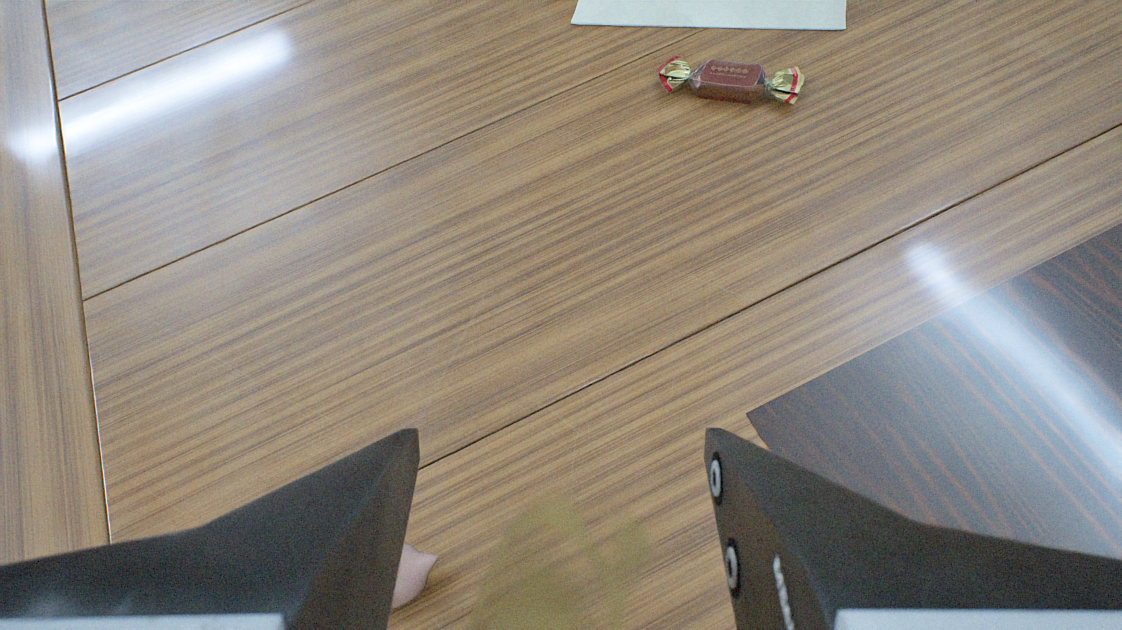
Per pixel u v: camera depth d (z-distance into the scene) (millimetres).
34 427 360
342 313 371
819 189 370
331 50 479
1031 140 368
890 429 303
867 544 84
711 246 361
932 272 338
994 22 412
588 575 290
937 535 86
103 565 79
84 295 399
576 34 455
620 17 455
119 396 363
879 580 76
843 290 339
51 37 526
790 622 83
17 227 433
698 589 282
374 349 357
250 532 87
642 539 294
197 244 407
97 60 505
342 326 366
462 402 336
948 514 283
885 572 77
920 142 377
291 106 456
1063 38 399
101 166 450
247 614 72
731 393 321
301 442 337
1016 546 84
